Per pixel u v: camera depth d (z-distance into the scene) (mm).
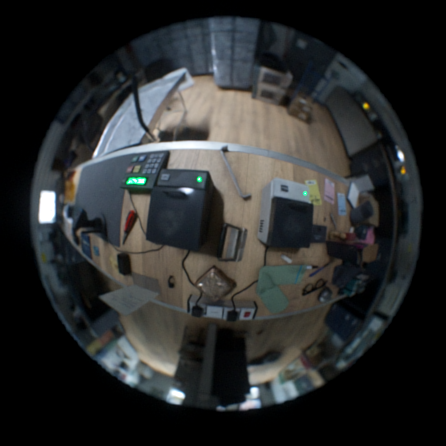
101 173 376
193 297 335
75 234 326
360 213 290
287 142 1244
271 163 378
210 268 345
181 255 359
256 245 362
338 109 967
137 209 368
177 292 350
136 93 221
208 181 277
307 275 354
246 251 361
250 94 1307
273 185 272
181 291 351
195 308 287
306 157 1234
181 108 1282
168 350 1027
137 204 369
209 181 277
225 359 652
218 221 366
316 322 1076
